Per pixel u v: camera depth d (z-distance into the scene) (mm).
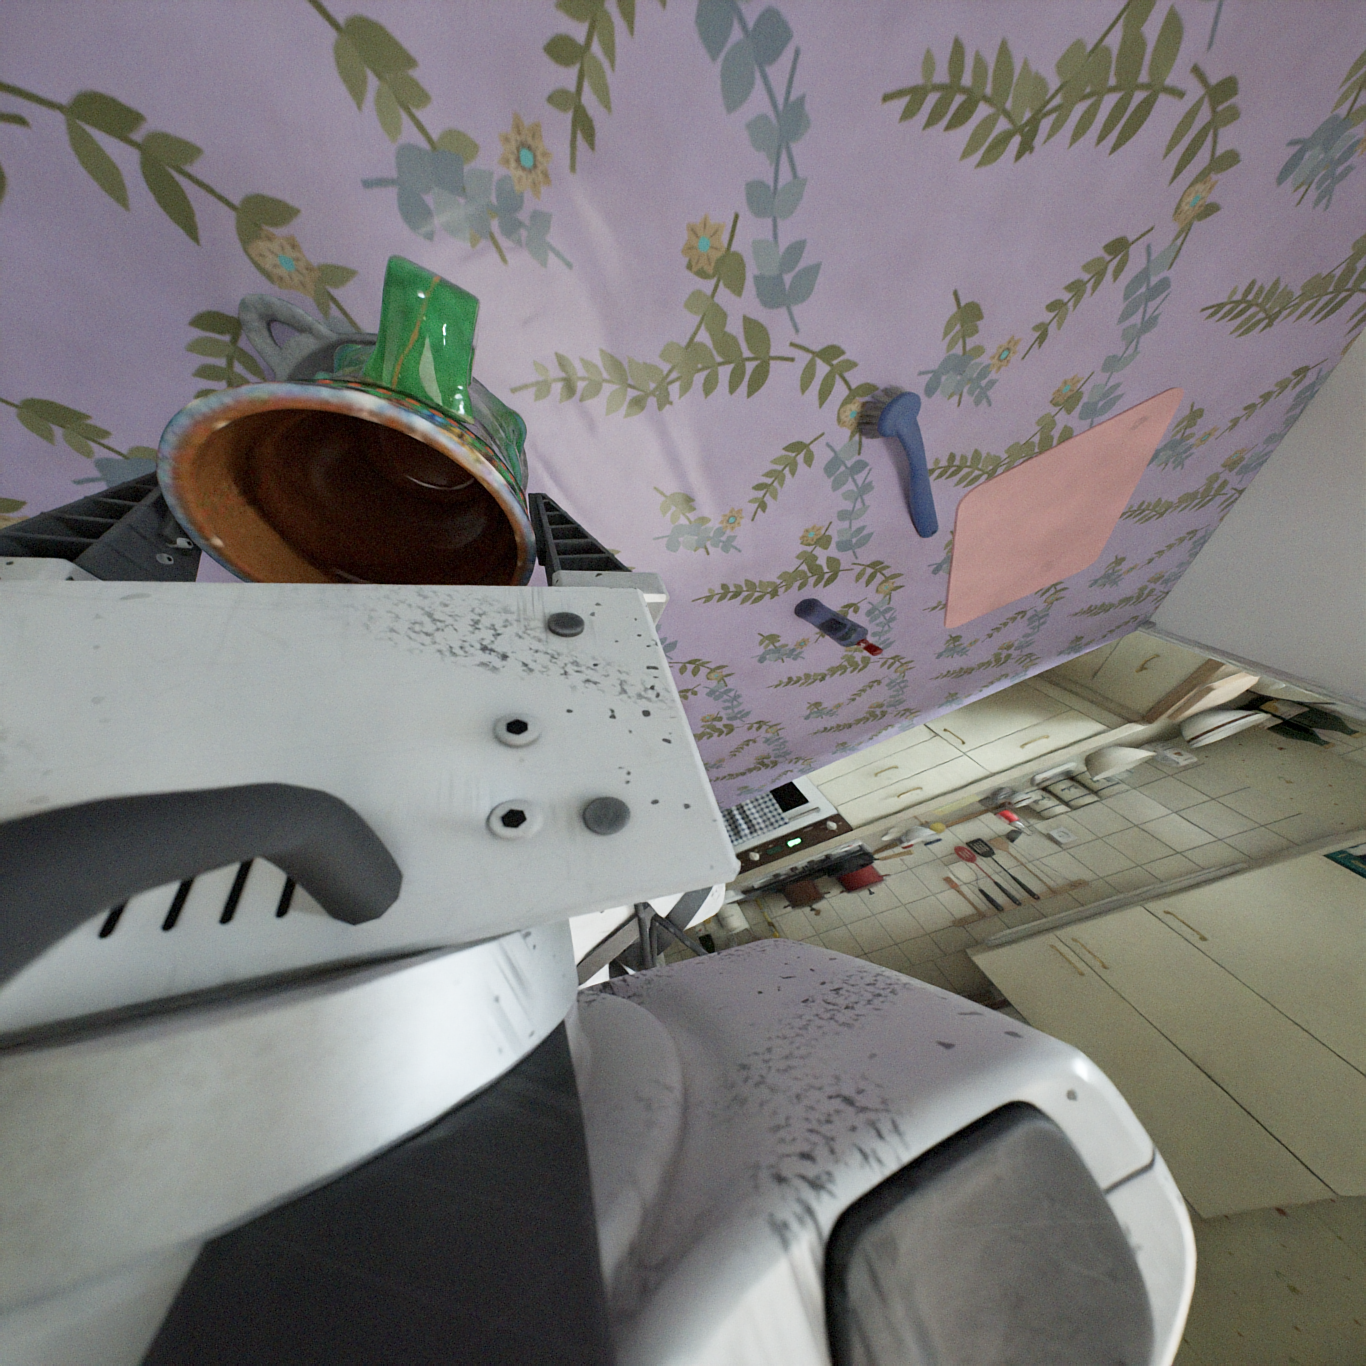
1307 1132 1014
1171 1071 1151
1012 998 1370
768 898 2173
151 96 188
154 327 240
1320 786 1535
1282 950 1186
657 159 240
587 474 369
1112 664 1391
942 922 1792
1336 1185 962
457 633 62
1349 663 722
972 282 332
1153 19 249
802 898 1889
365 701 53
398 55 195
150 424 270
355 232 232
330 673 54
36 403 250
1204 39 261
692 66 219
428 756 51
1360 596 645
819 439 402
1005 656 914
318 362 238
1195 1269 1122
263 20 181
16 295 219
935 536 552
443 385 117
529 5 194
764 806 1847
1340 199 356
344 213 226
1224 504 675
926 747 1752
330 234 230
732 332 315
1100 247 336
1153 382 453
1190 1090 1120
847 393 374
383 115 206
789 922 2061
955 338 362
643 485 391
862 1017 55
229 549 95
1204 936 1245
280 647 55
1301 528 640
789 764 1087
